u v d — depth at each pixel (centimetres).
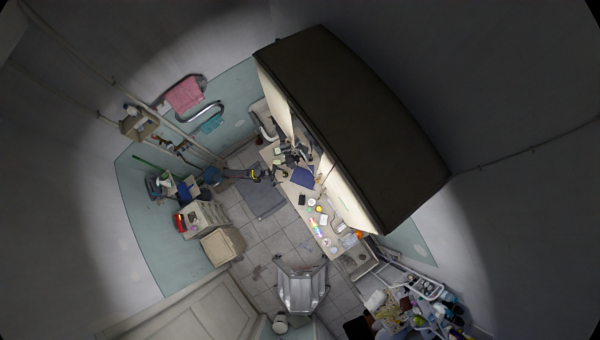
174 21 77.0
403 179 62.4
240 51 130.7
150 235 136.4
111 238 92.4
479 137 42.0
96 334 39.7
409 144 64.7
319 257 241.9
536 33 10.8
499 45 21.4
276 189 260.2
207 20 90.4
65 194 65.9
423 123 63.8
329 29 76.3
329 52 73.7
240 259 244.7
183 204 213.4
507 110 28.6
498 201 42.8
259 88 187.0
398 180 62.4
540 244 26.3
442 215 79.7
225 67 136.8
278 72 72.3
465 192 58.2
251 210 256.1
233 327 164.5
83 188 84.3
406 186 61.9
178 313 115.4
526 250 32.7
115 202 113.3
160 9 64.5
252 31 118.8
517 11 11.9
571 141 12.3
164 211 177.5
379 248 221.3
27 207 33.4
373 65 69.3
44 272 31.0
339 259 214.3
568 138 13.1
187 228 183.5
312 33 76.5
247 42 126.2
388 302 149.9
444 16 29.7
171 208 193.9
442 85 45.7
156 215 160.4
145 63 87.5
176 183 237.0
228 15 95.6
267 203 257.3
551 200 21.4
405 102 66.5
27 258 23.8
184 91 121.9
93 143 98.9
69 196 68.9
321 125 67.1
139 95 103.6
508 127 30.4
